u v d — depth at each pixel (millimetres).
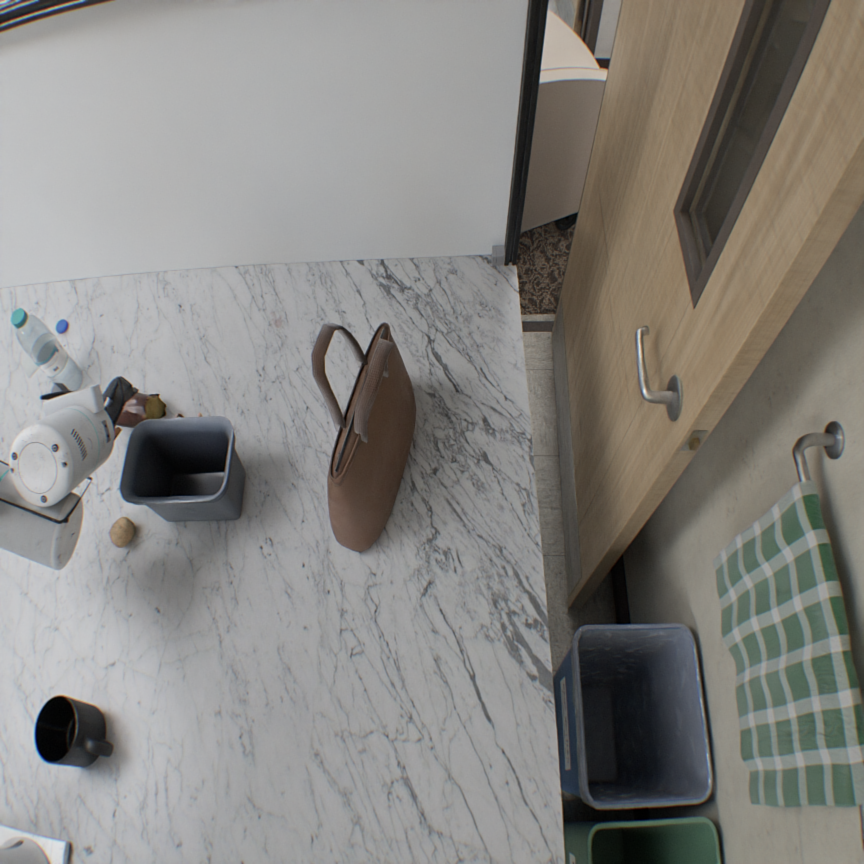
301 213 1166
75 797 838
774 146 606
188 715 890
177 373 1169
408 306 1210
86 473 797
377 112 987
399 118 997
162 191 1111
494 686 890
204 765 858
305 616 950
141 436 964
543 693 881
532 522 998
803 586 687
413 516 1014
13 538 732
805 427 795
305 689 901
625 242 1217
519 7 842
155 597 974
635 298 1144
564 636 1716
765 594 785
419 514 1015
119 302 1261
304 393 1133
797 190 561
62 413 783
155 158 1048
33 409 1154
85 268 1274
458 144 1039
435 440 1074
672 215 939
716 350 769
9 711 895
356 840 808
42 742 807
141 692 907
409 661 912
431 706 882
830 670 616
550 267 2314
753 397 951
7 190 1080
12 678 919
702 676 1136
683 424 884
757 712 784
